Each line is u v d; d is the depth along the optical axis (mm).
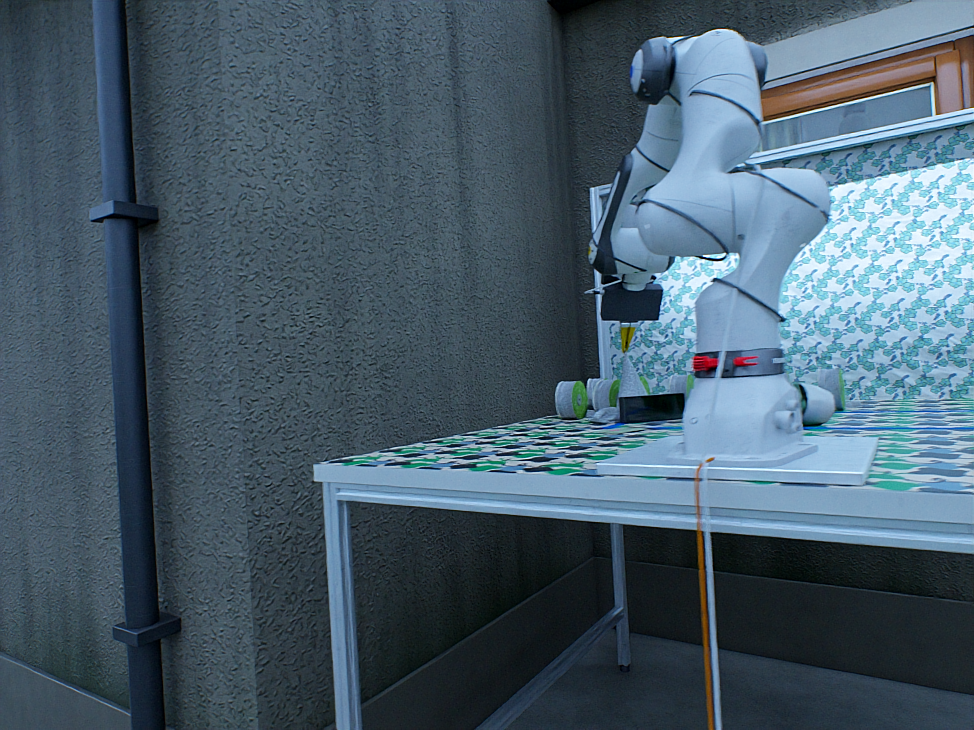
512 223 2226
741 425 817
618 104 2500
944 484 709
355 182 1617
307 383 1462
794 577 2208
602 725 1892
